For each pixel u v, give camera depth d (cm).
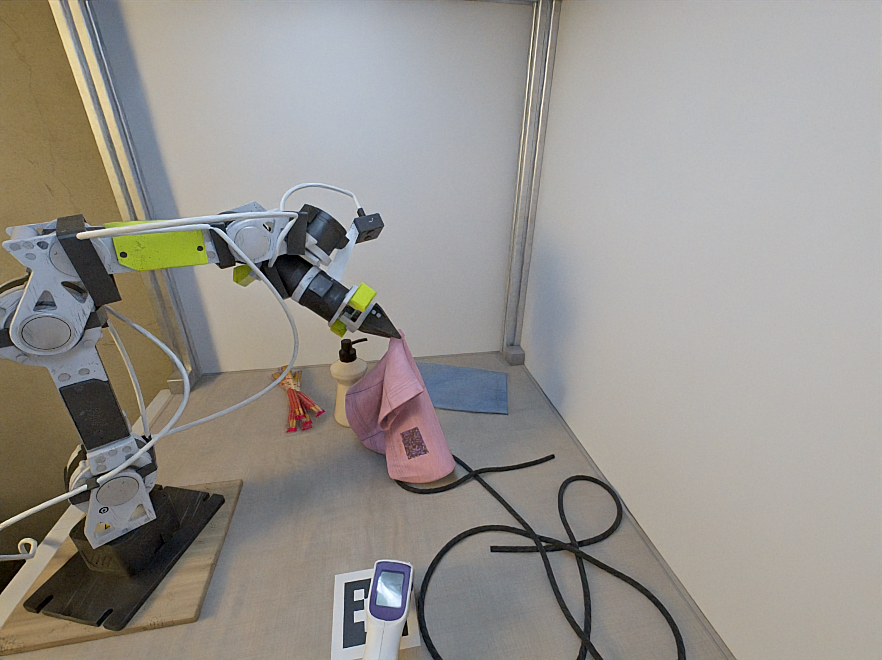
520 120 80.3
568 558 52.9
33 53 80.0
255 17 65.8
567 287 74.1
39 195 90.5
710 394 43.9
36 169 88.3
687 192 45.2
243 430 74.7
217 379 90.1
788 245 34.7
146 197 73.2
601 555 53.4
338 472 65.8
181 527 53.7
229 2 64.4
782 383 36.0
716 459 43.7
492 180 84.6
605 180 60.3
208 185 75.4
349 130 75.6
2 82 81.0
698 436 45.9
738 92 38.3
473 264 92.3
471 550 53.7
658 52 48.0
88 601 45.1
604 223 61.3
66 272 35.1
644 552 53.9
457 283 93.7
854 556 31.4
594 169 62.9
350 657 42.5
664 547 52.8
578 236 69.0
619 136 56.3
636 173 53.3
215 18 64.9
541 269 84.7
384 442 65.4
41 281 34.3
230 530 55.8
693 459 46.9
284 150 75.1
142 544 47.8
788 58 33.7
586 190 65.6
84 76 62.3
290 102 71.9
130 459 43.6
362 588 49.0
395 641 38.4
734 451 41.4
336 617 46.0
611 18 56.3
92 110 64.2
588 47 62.3
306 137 74.8
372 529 56.4
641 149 52.1
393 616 39.3
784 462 36.3
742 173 38.5
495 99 77.8
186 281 82.4
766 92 35.7
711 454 44.3
